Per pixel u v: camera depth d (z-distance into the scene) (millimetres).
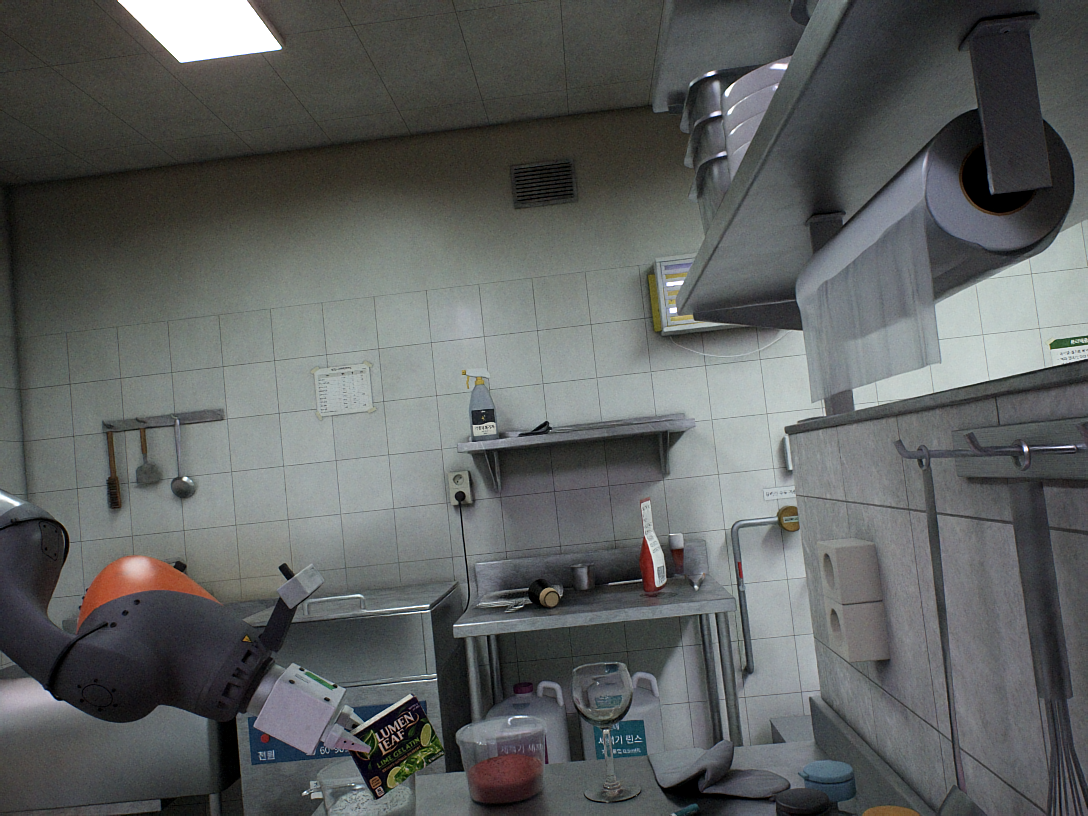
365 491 3255
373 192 3325
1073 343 3141
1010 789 653
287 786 2605
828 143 600
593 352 3239
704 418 3200
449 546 3225
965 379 3156
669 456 3199
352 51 2654
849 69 484
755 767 1139
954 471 692
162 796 2625
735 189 730
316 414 3280
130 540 3295
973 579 678
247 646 915
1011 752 645
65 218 3389
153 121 2982
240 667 900
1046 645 493
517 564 3184
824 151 615
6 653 867
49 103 2778
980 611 672
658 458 3201
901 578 843
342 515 3255
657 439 3205
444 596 2869
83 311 3361
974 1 422
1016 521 504
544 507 3214
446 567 3221
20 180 3365
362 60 2715
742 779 1069
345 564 3243
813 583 1202
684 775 1079
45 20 2320
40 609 861
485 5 2475
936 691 783
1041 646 495
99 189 3388
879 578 909
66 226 3386
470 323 3272
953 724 613
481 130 3316
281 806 2602
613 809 1050
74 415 3338
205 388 3315
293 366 3301
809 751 1178
